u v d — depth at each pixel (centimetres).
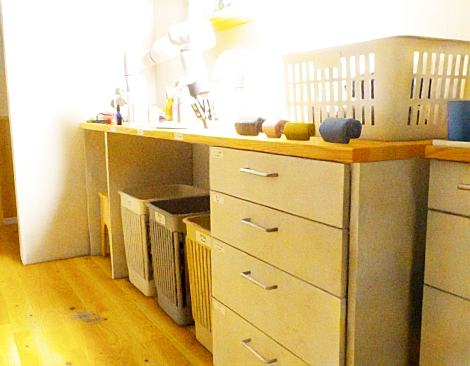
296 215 113.6
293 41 189.9
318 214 105.4
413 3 140.1
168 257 208.4
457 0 128.1
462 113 92.2
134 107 220.4
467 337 95.5
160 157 270.7
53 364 178.1
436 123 114.3
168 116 283.6
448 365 99.9
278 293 121.8
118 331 204.0
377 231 100.7
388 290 104.9
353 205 98.3
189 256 191.5
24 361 180.5
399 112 107.5
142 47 312.7
